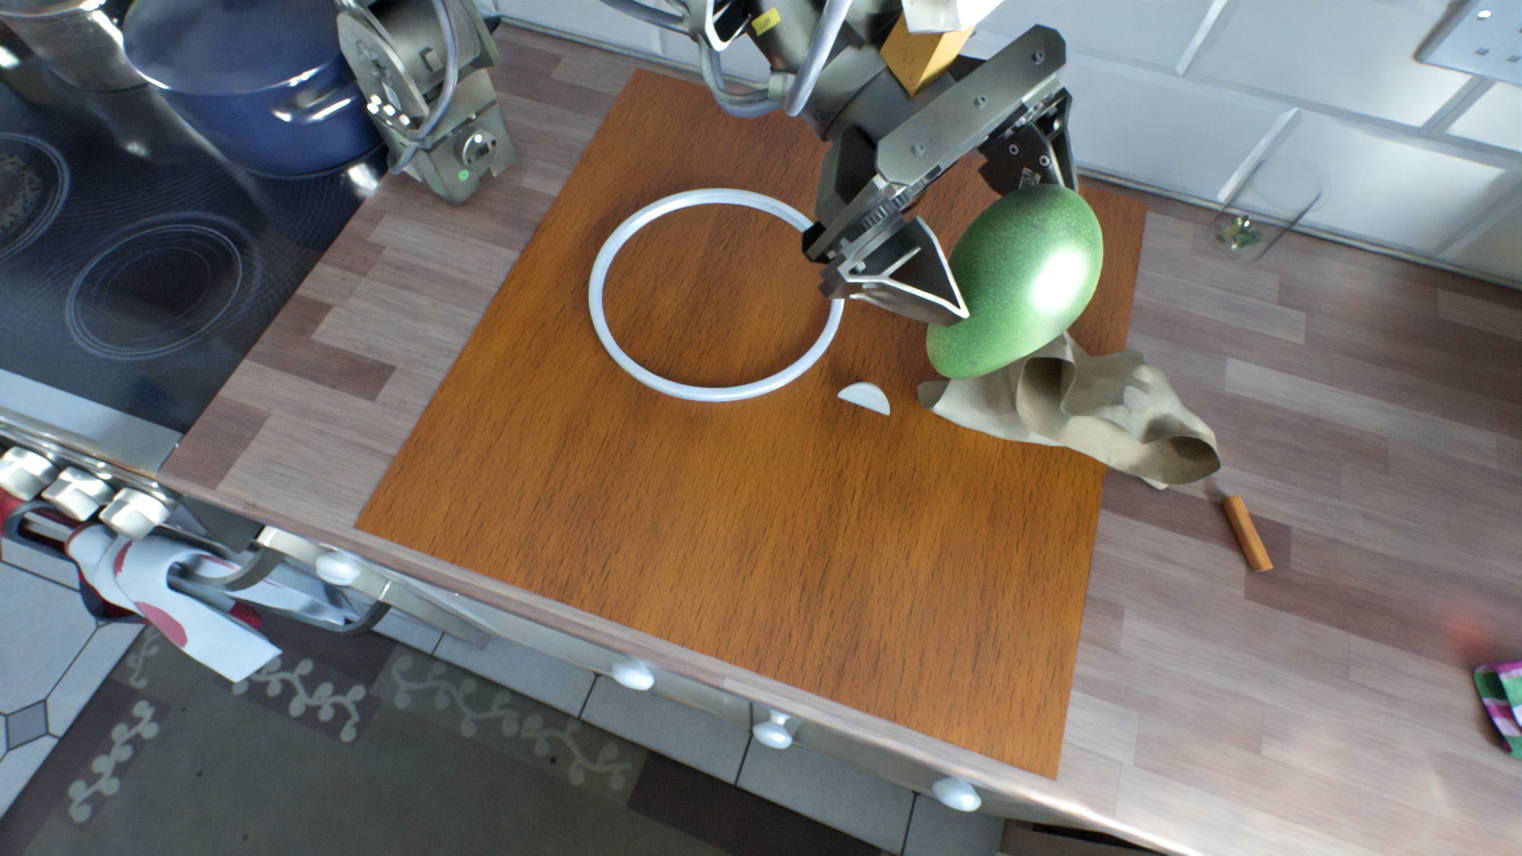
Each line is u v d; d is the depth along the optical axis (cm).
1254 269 70.4
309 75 65.3
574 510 58.3
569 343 64.9
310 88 66.2
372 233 69.6
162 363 64.3
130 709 134.8
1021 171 34.7
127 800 128.6
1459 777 51.7
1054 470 60.8
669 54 79.4
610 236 68.8
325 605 103.6
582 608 55.1
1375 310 68.7
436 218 70.6
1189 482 57.1
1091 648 54.9
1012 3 62.9
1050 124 35.5
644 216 70.6
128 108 77.0
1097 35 62.9
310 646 140.3
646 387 63.2
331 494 58.5
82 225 70.4
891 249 32.0
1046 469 60.8
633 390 63.0
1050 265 30.5
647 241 69.9
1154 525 59.1
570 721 135.8
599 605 55.2
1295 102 62.5
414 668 139.1
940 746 51.7
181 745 132.5
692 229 70.6
